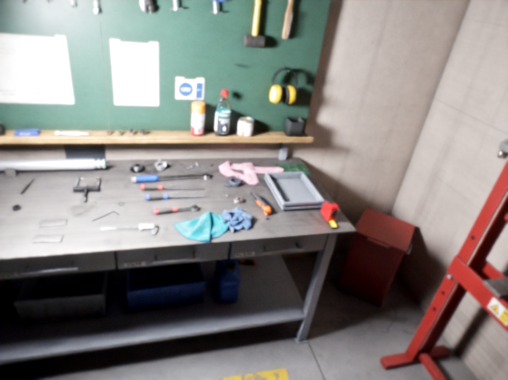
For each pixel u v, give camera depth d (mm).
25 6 1489
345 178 2500
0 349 1668
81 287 2013
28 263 1393
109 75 1712
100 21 1588
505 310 1508
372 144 2408
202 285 1963
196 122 1856
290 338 2176
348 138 2332
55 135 1728
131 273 2145
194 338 2097
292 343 2147
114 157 1988
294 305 2109
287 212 1752
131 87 1766
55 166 1766
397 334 2293
